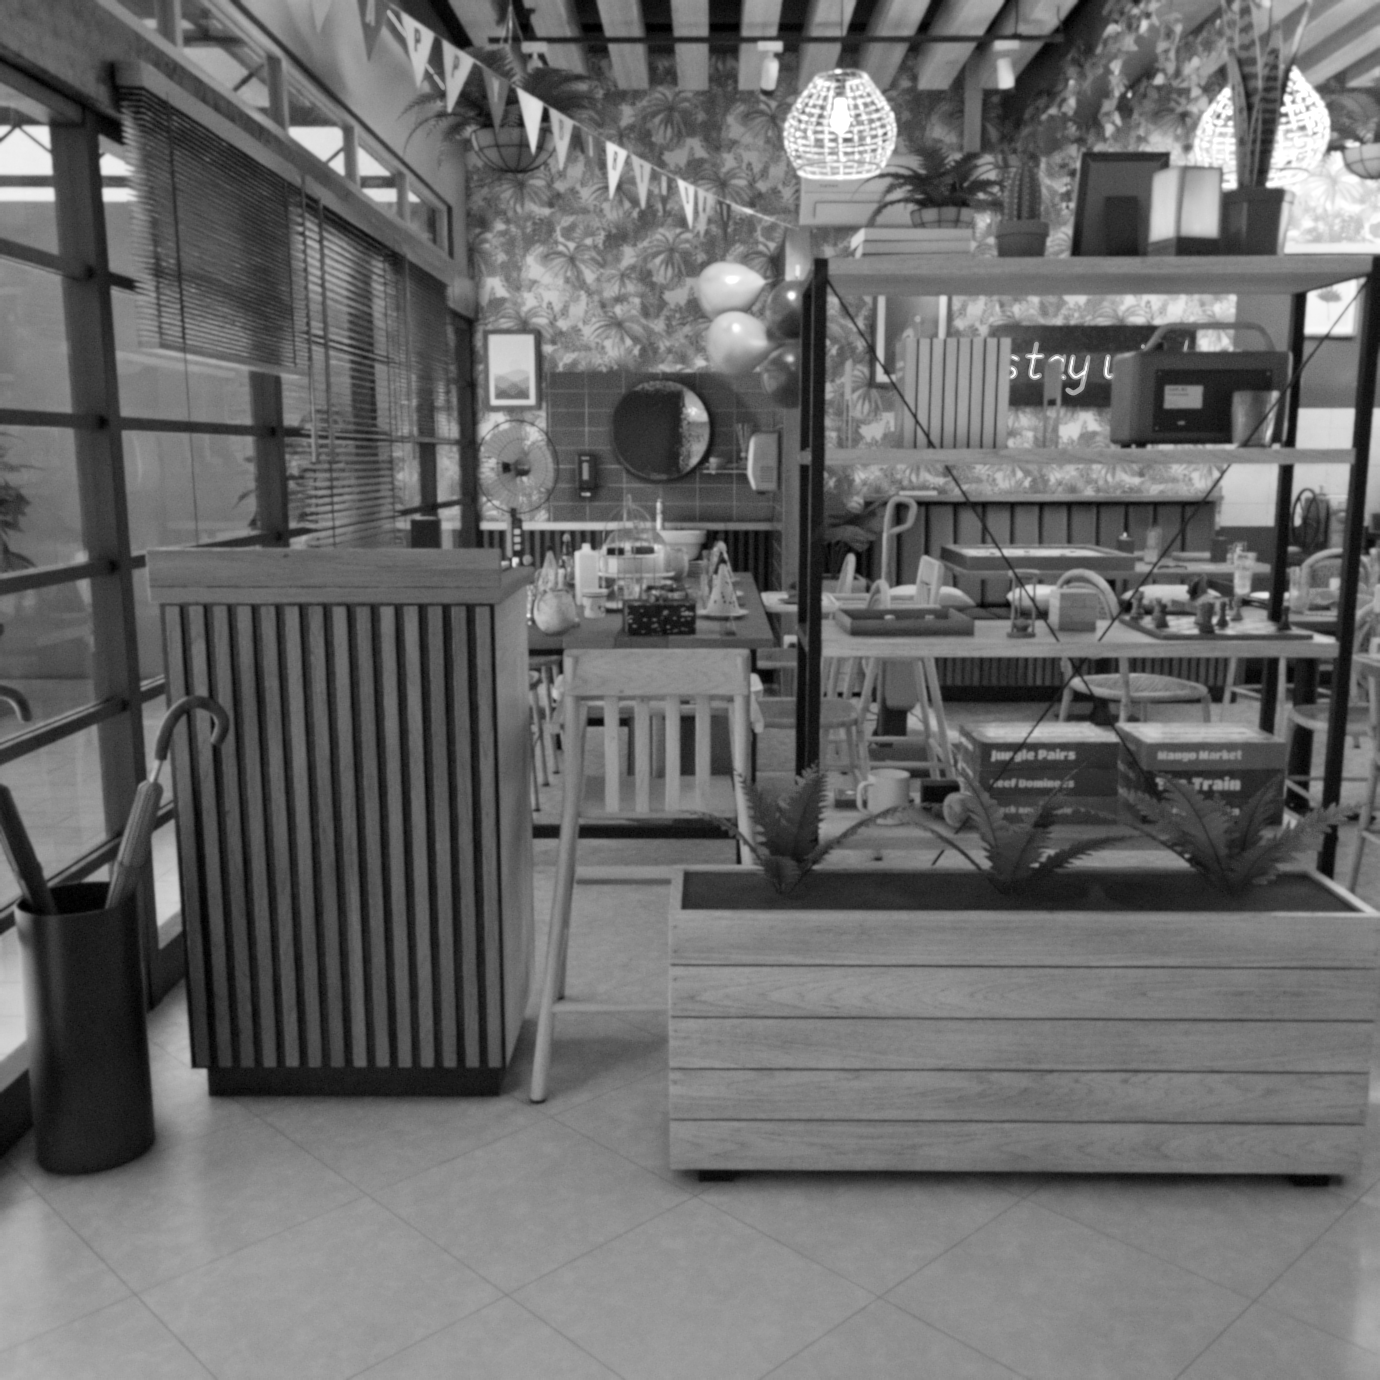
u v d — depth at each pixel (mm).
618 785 2702
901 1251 2198
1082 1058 2347
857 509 7469
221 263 3382
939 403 2527
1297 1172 2379
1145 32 4710
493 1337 1985
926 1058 2349
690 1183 2401
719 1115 2371
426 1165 2463
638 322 7307
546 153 4519
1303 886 2484
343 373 7514
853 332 7305
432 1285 2109
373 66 5235
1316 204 7172
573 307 7296
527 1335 1989
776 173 7168
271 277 3734
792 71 7080
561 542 7512
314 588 2513
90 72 2744
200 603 2529
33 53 2515
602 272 7263
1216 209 2427
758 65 6125
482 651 2530
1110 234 2530
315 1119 2634
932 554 7375
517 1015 2839
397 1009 2654
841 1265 2160
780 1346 1964
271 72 4225
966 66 7038
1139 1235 2245
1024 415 7373
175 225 3021
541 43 5366
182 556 2505
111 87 2839
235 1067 2689
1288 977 2317
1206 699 4787
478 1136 2567
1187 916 2300
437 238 6819
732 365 6251
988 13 5414
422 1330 2001
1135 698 4680
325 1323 2018
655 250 7241
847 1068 2354
